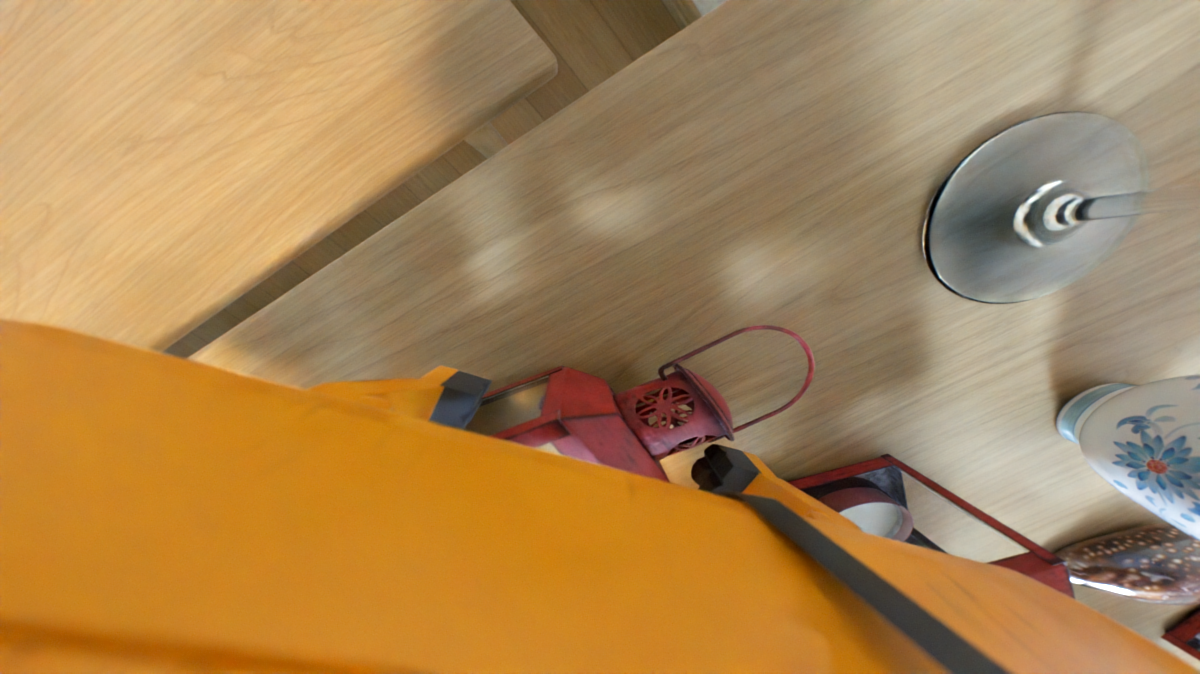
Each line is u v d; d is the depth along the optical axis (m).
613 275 0.121
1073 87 0.111
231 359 0.121
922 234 0.125
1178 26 0.107
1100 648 0.060
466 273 0.117
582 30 0.638
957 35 0.104
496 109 0.343
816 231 0.121
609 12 0.632
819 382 0.143
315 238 0.373
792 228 0.120
